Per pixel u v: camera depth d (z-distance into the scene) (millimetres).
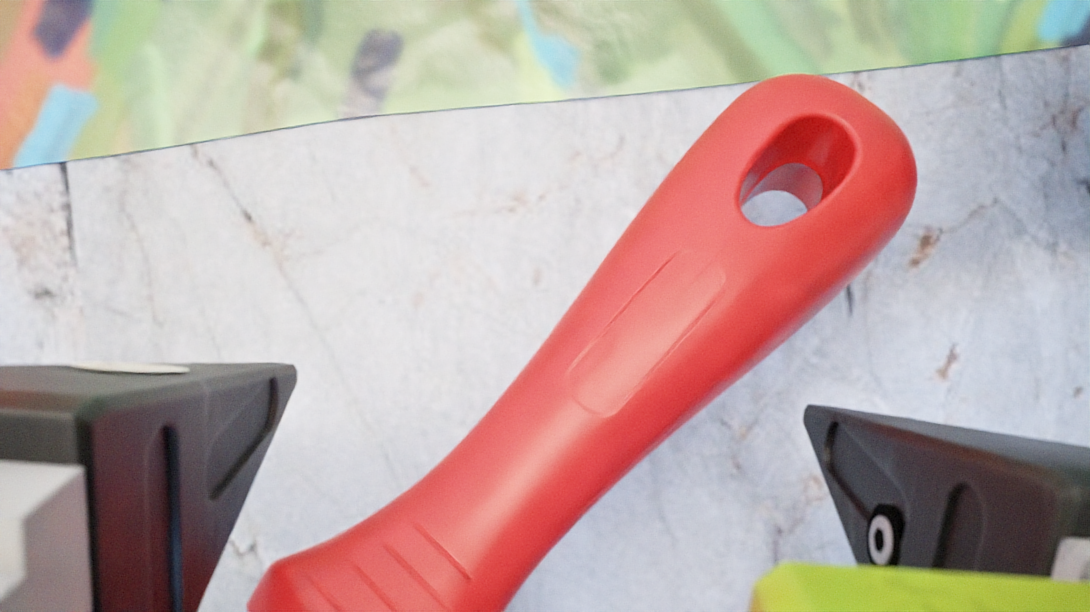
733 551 170
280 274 168
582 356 112
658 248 116
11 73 166
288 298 168
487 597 104
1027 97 172
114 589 69
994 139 172
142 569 74
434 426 169
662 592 170
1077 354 172
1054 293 172
